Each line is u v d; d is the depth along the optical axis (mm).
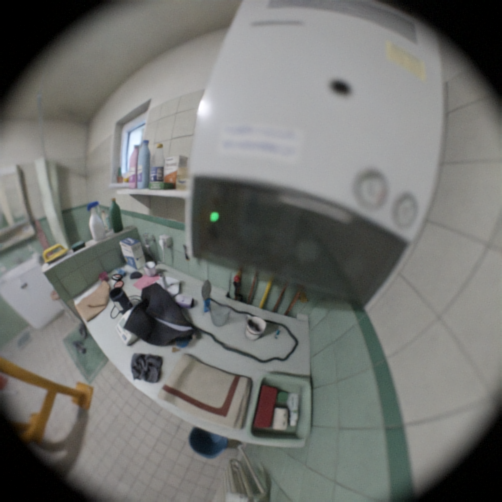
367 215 138
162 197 582
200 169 172
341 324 370
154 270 687
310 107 92
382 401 79
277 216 207
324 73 52
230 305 670
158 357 326
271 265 253
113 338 302
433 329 68
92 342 575
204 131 139
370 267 194
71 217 712
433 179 61
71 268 302
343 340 319
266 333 555
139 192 386
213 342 467
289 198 151
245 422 207
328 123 98
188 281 754
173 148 440
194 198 213
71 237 775
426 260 122
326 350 380
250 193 200
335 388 224
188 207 213
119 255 655
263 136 130
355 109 72
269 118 115
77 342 430
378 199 121
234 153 150
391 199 113
